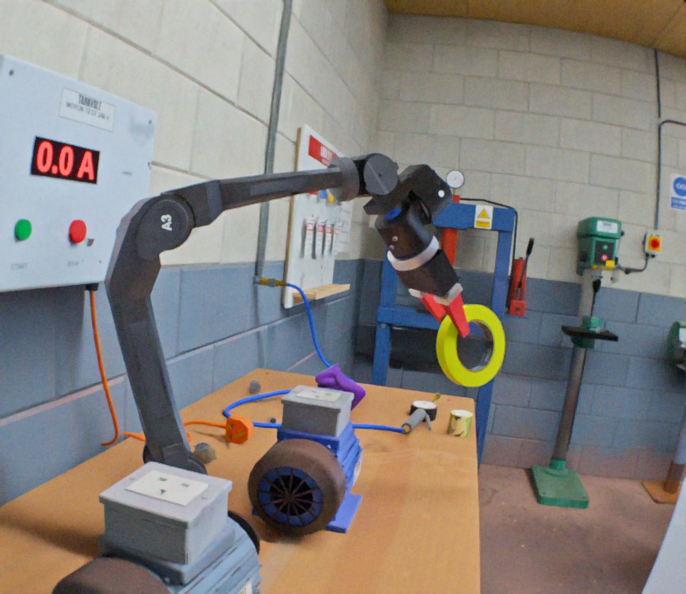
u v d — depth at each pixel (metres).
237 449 1.017
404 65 3.220
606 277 3.074
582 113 3.005
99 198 0.688
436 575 0.648
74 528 0.652
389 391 1.553
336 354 2.882
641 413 3.089
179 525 0.398
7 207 0.525
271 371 1.655
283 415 0.758
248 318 1.590
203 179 1.214
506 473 3.210
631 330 3.065
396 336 3.400
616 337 2.686
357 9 2.398
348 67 2.371
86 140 0.639
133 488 0.433
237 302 1.495
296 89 1.732
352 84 2.484
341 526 0.742
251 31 1.318
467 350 3.309
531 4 2.715
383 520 0.792
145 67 0.908
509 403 3.279
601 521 2.558
